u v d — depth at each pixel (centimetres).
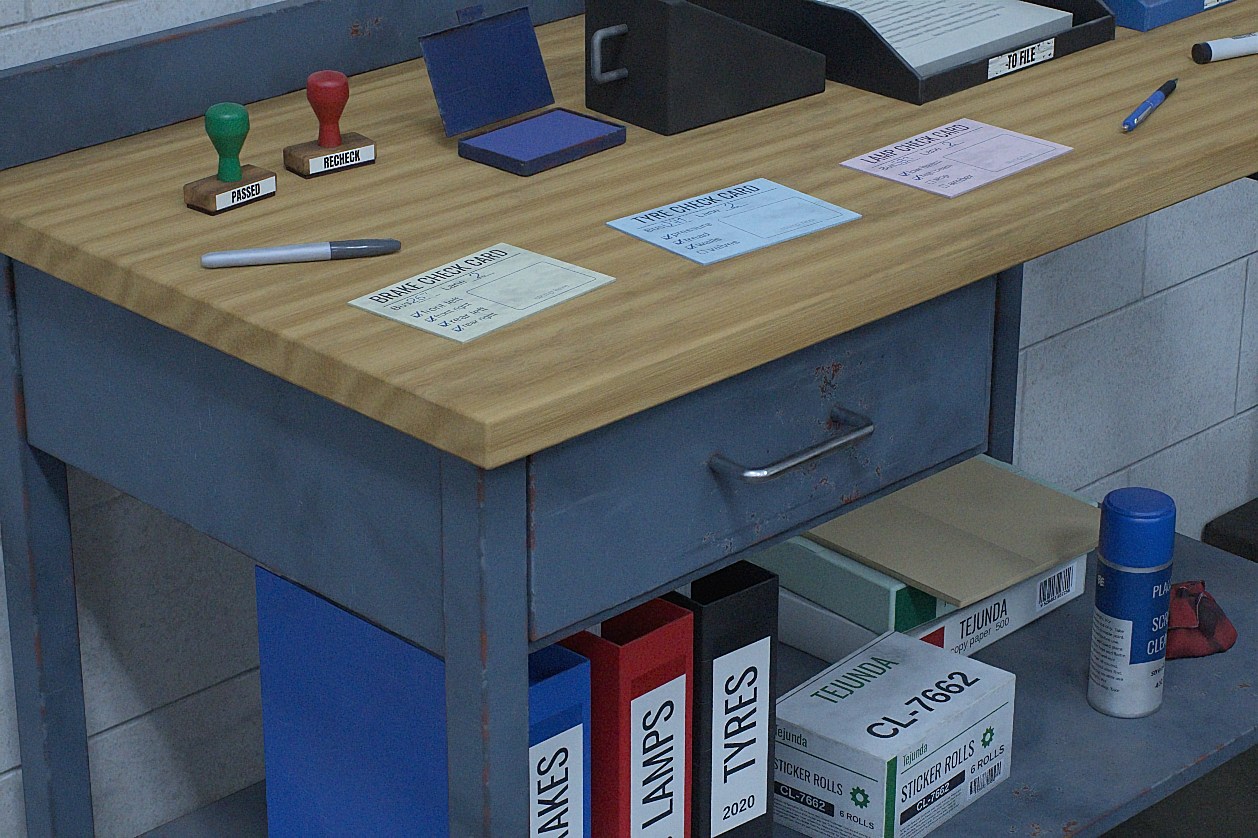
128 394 221.6
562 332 201.5
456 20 257.8
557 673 222.9
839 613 284.2
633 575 206.9
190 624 260.6
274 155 233.6
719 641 229.9
